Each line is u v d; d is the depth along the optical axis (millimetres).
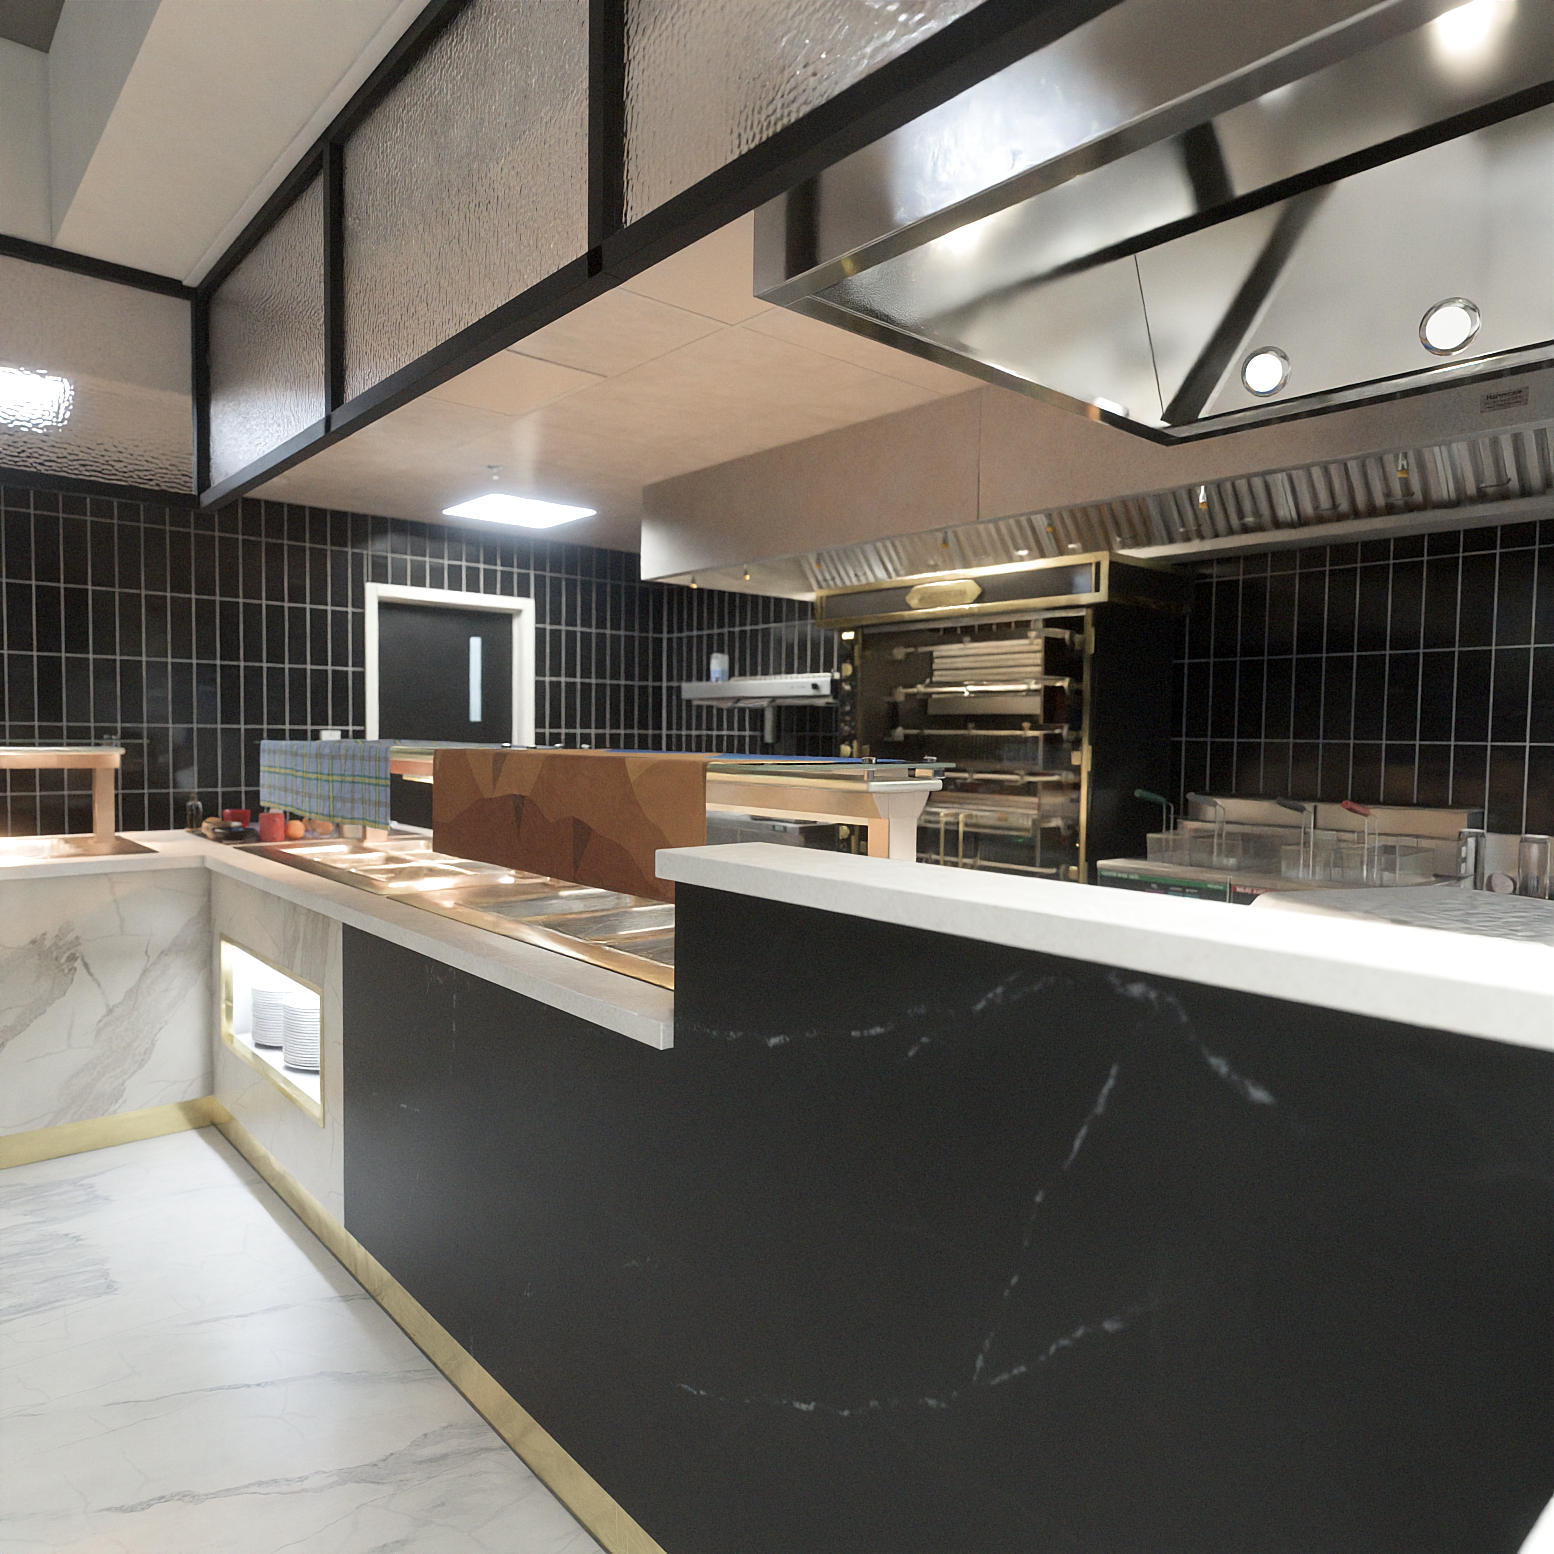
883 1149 1233
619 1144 1658
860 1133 1261
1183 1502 963
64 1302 2436
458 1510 1804
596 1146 1709
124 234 3032
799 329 2919
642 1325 1620
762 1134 1397
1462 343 2024
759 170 1325
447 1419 2041
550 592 6238
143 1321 2363
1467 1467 792
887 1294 1234
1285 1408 892
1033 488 3244
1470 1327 788
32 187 3086
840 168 1531
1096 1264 1025
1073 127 1244
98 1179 3096
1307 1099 873
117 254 3161
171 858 3391
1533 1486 761
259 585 5202
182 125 2477
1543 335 1941
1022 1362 1092
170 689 4971
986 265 2047
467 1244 2078
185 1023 3458
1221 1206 930
